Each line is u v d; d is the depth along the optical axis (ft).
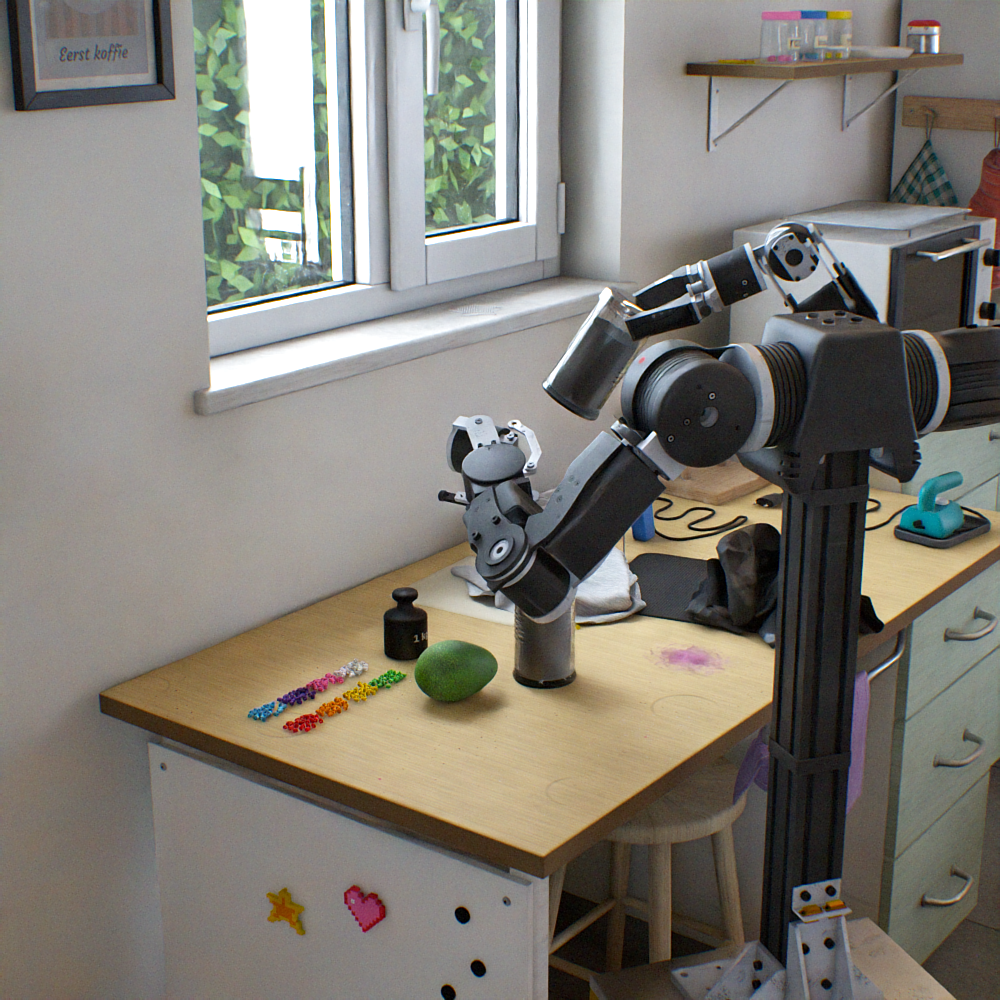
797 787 5.645
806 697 5.553
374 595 7.451
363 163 7.792
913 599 7.390
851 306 6.051
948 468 9.279
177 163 6.364
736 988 6.033
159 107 6.244
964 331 5.380
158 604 6.692
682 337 9.586
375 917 5.882
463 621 7.149
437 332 7.727
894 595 7.438
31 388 6.005
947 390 5.321
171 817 6.505
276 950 6.309
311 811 5.996
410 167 7.909
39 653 6.249
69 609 6.328
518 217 8.852
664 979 6.248
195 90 6.369
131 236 6.249
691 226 9.450
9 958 6.387
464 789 5.668
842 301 6.097
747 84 9.672
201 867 6.466
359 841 5.880
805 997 5.737
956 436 9.291
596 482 5.105
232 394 6.723
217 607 6.963
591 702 6.348
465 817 5.478
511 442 5.676
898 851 8.042
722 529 8.285
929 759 8.155
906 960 6.359
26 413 6.007
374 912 5.879
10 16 5.618
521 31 8.562
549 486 8.770
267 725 6.154
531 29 8.523
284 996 6.348
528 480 5.410
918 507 8.102
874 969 6.303
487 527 5.251
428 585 7.570
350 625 7.106
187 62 6.313
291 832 6.091
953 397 5.391
